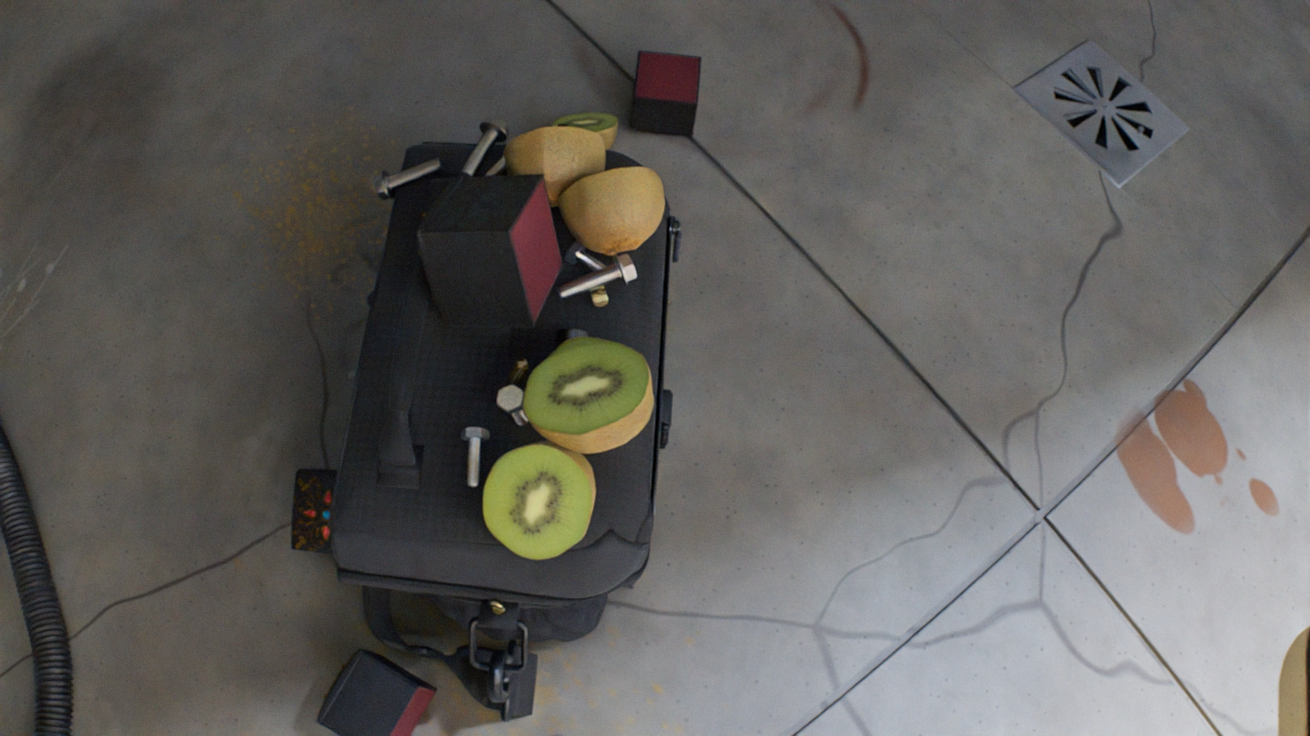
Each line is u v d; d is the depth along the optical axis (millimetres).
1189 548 639
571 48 838
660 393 481
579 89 817
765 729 595
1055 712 593
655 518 656
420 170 501
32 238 762
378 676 554
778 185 772
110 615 623
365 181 777
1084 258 745
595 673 611
